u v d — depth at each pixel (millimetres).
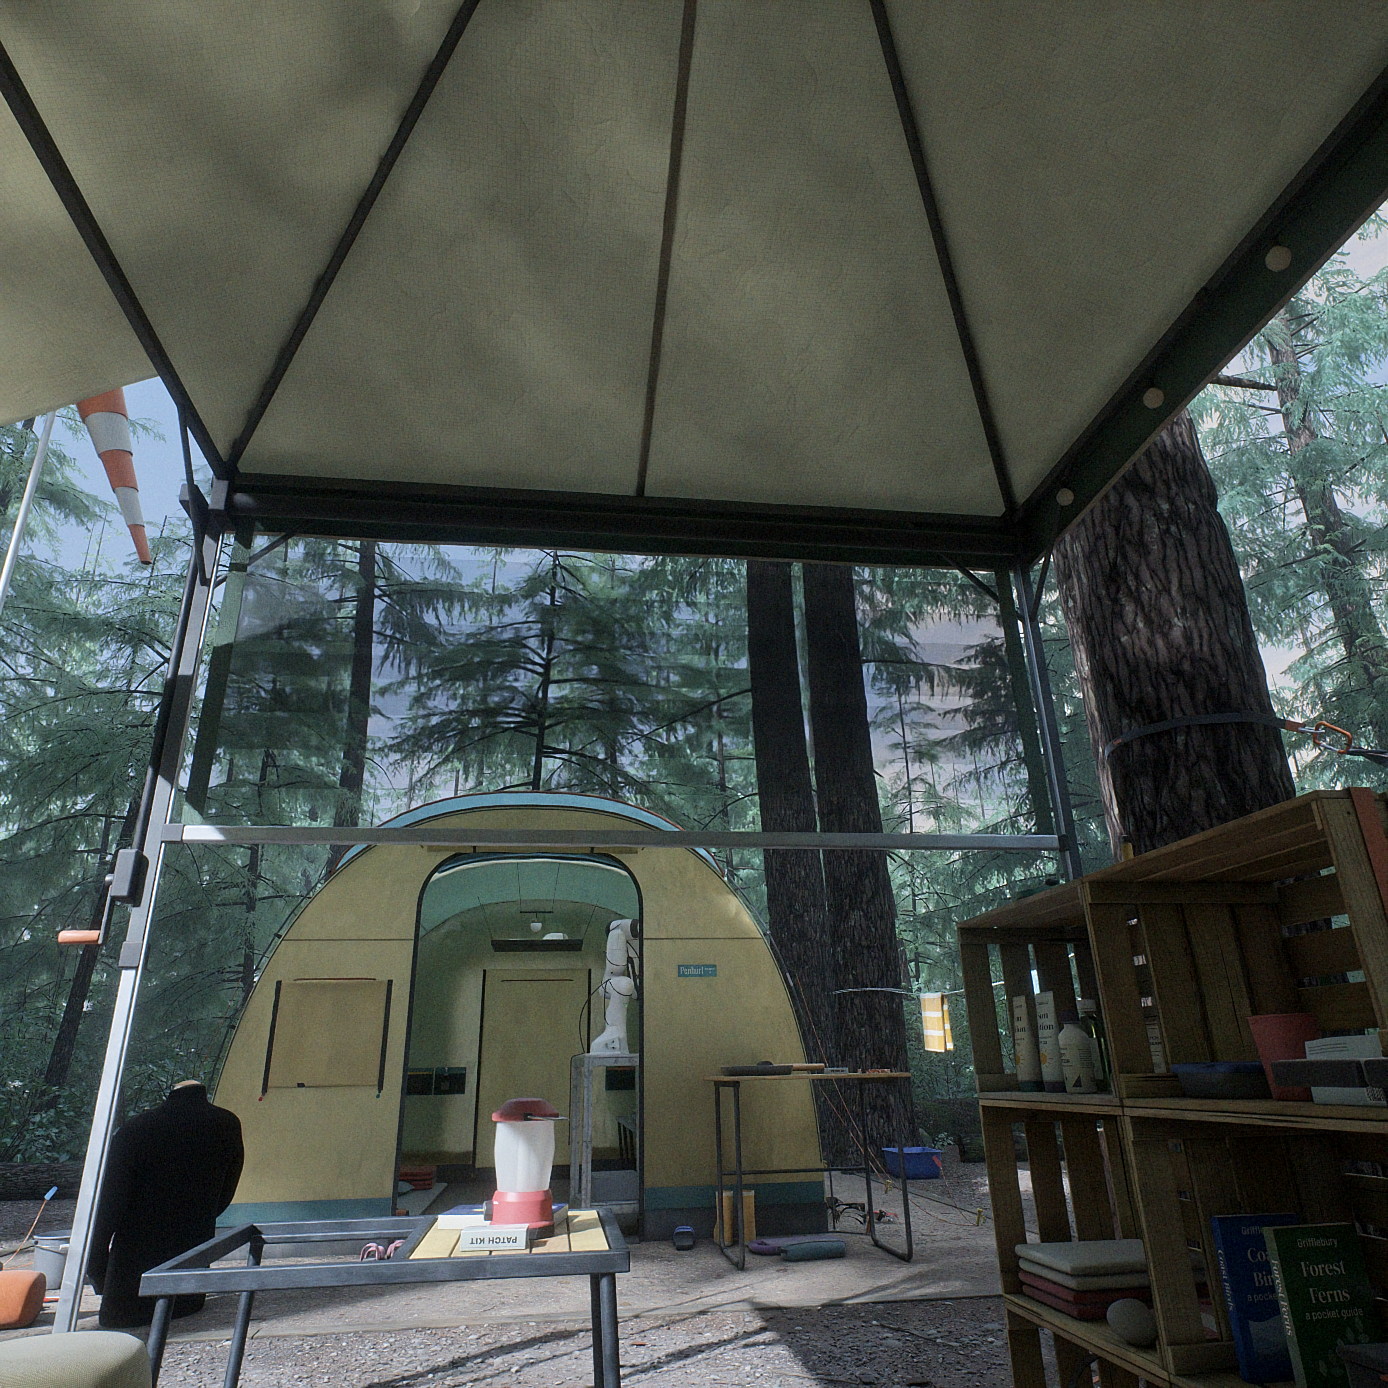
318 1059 4466
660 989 4815
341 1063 4487
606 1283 1273
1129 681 2668
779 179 1885
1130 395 2039
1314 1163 1366
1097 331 2015
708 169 1855
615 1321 1260
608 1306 1263
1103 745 4276
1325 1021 1409
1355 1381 1025
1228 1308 1239
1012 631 2364
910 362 2223
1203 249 1778
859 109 1830
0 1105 7848
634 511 2439
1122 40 1547
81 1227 1683
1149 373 1975
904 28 1732
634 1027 7467
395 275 1998
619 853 4998
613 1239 1372
